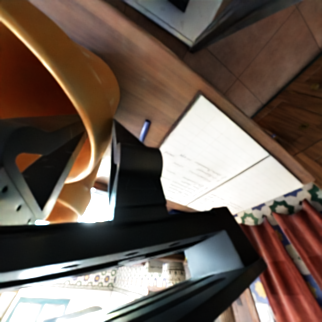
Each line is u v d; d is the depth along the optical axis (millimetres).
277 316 547
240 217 982
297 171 275
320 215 572
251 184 294
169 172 271
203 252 52
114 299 2440
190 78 156
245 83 779
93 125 72
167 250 52
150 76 156
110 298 2642
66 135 58
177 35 543
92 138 75
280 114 688
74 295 2403
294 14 555
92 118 70
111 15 119
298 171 275
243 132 195
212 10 478
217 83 787
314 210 596
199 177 280
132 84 163
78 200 160
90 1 113
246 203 363
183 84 162
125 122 203
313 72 604
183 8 452
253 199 345
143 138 212
